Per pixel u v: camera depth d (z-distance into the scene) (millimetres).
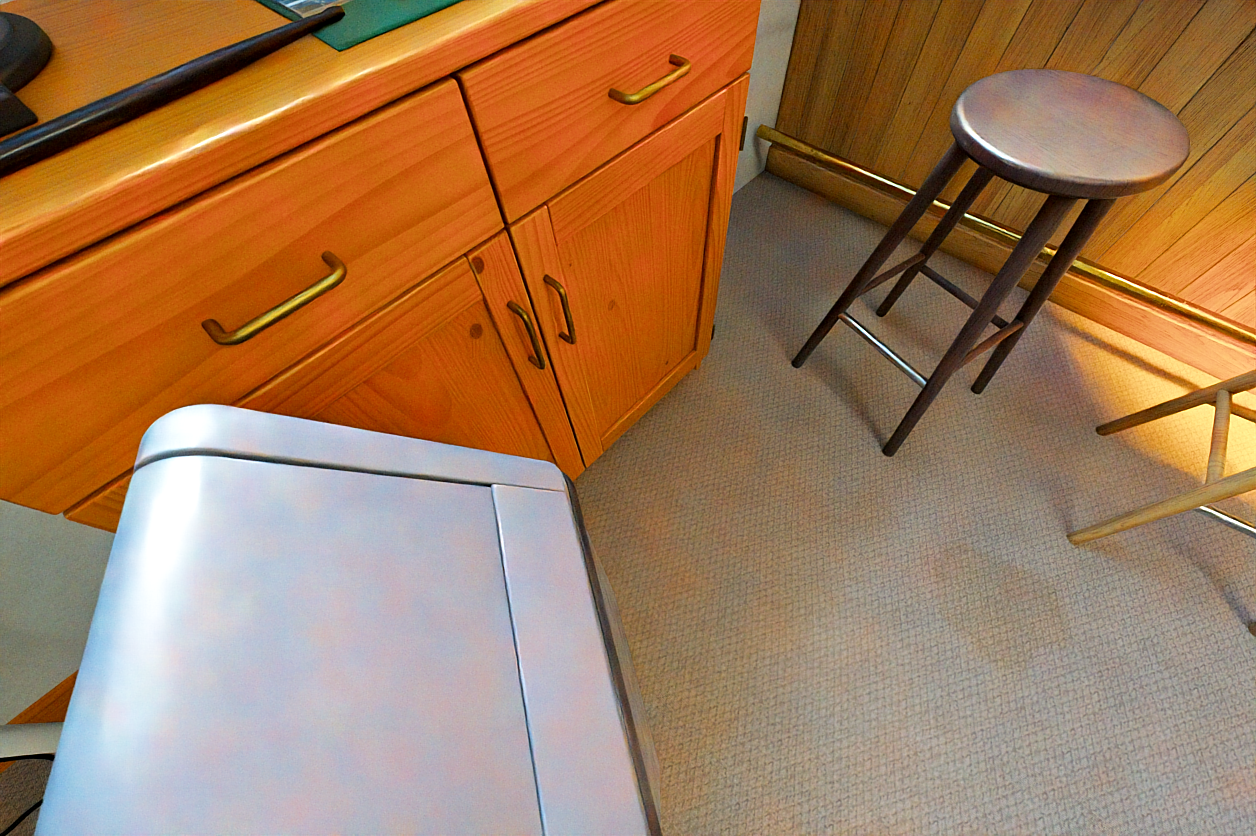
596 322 776
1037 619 957
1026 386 1235
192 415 261
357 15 389
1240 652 914
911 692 902
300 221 366
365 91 347
